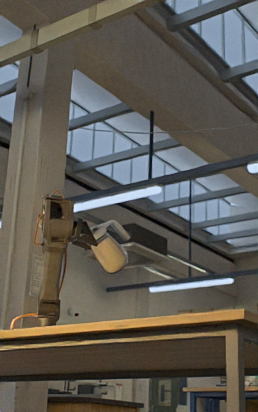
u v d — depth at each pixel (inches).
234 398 53.44
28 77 211.90
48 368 99.60
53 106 209.48
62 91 214.74
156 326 59.06
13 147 207.17
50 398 194.93
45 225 74.88
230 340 55.23
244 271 394.92
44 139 202.97
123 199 267.66
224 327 56.03
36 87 209.52
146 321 59.51
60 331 65.33
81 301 430.28
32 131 203.95
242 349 55.23
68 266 425.52
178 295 533.42
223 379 571.57
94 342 63.94
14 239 193.18
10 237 193.30
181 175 253.08
